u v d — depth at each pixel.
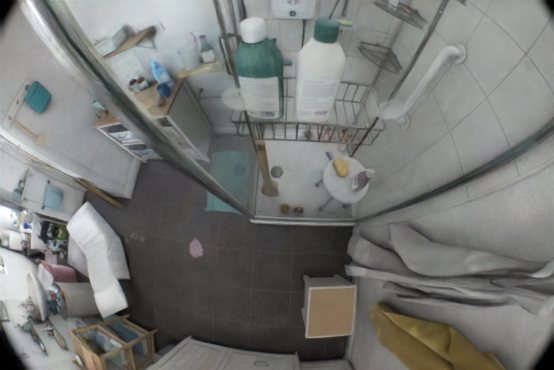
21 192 0.564
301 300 1.269
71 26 0.060
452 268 0.301
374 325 0.618
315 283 1.072
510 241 0.193
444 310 0.365
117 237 1.338
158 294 1.260
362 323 0.966
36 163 0.774
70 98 0.713
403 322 0.462
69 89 0.678
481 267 0.215
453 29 0.313
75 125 0.825
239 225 1.503
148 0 0.501
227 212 1.544
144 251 1.406
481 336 0.161
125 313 1.140
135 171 1.658
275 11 0.613
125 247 1.409
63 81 0.593
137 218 1.523
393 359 0.508
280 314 1.229
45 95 0.442
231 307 1.251
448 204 0.471
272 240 1.454
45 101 0.457
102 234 1.153
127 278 1.173
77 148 0.879
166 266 1.364
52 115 0.573
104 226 1.223
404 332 0.440
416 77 0.616
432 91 0.529
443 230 0.487
